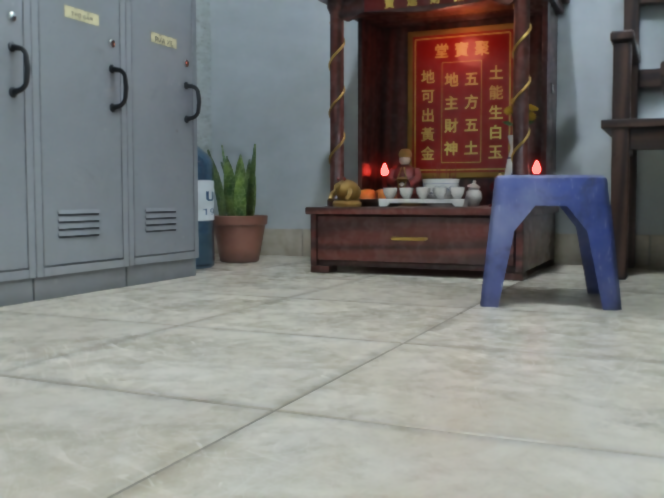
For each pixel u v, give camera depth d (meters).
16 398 0.836
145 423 0.745
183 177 2.085
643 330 1.260
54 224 1.657
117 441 0.689
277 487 0.580
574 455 0.649
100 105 1.779
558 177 1.516
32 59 1.588
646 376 0.935
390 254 2.153
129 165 1.879
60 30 1.657
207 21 2.973
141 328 1.288
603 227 1.493
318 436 0.704
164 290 1.819
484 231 2.043
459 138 2.591
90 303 1.594
